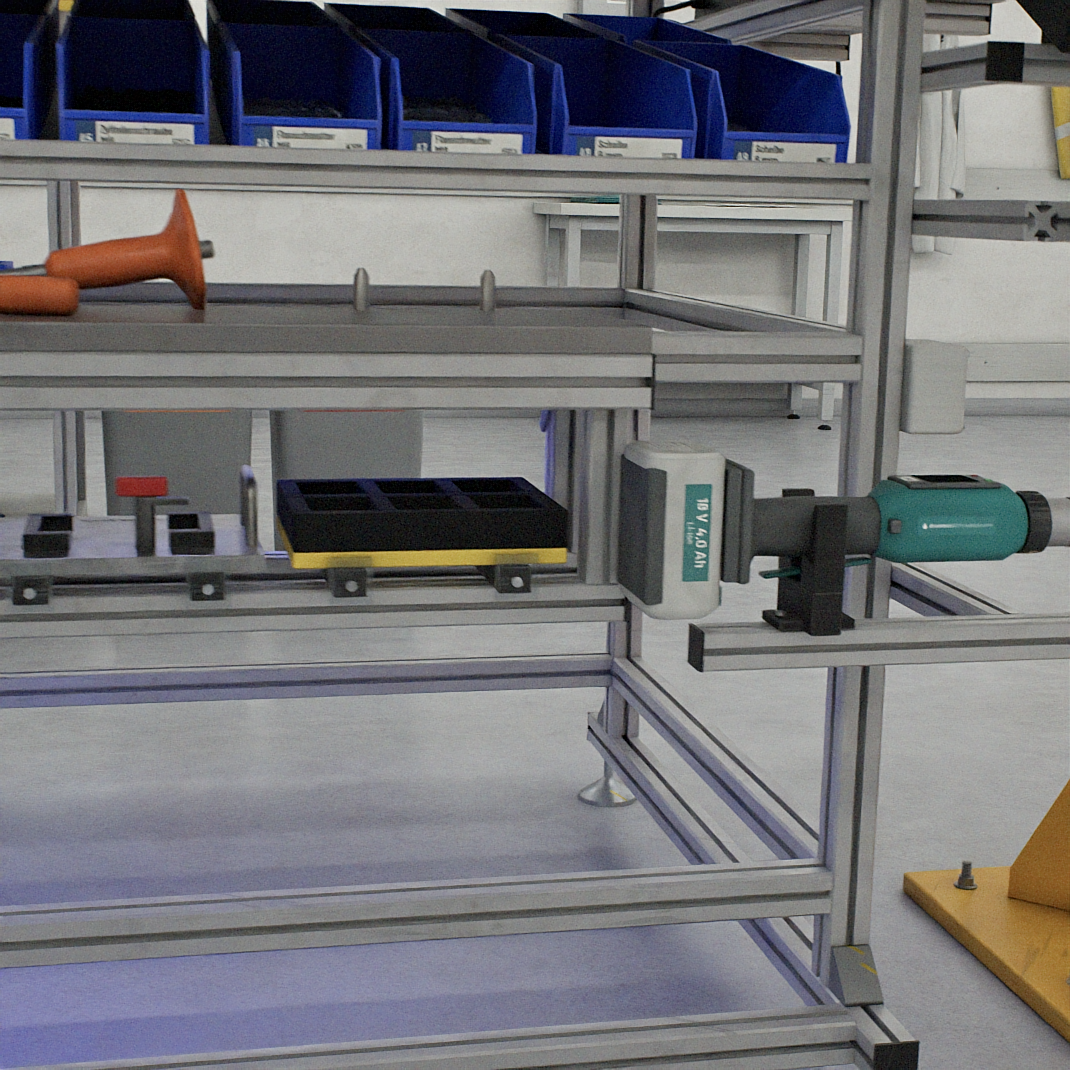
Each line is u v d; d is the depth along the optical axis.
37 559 1.225
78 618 1.270
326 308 1.393
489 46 1.623
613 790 2.435
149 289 2.129
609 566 1.339
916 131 1.490
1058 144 6.936
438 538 1.285
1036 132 6.976
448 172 1.423
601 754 2.405
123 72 1.652
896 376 1.526
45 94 1.638
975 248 7.009
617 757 2.324
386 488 1.419
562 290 2.236
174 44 1.653
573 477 1.447
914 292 6.988
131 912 1.475
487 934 1.539
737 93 1.778
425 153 1.407
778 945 1.739
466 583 1.329
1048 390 7.186
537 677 2.323
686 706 2.118
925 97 6.735
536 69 1.554
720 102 1.491
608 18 2.034
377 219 6.497
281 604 1.290
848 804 1.590
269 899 1.516
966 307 7.046
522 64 1.486
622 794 2.435
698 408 6.883
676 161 1.451
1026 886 2.052
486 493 1.367
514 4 6.462
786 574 1.313
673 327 2.049
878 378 1.535
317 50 1.681
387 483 1.418
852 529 1.304
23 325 1.184
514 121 1.521
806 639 1.317
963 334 7.064
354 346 1.233
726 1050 1.543
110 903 1.493
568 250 6.249
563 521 1.302
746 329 1.838
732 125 1.741
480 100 1.670
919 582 1.504
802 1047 1.557
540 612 1.333
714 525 1.261
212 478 3.481
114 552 1.252
